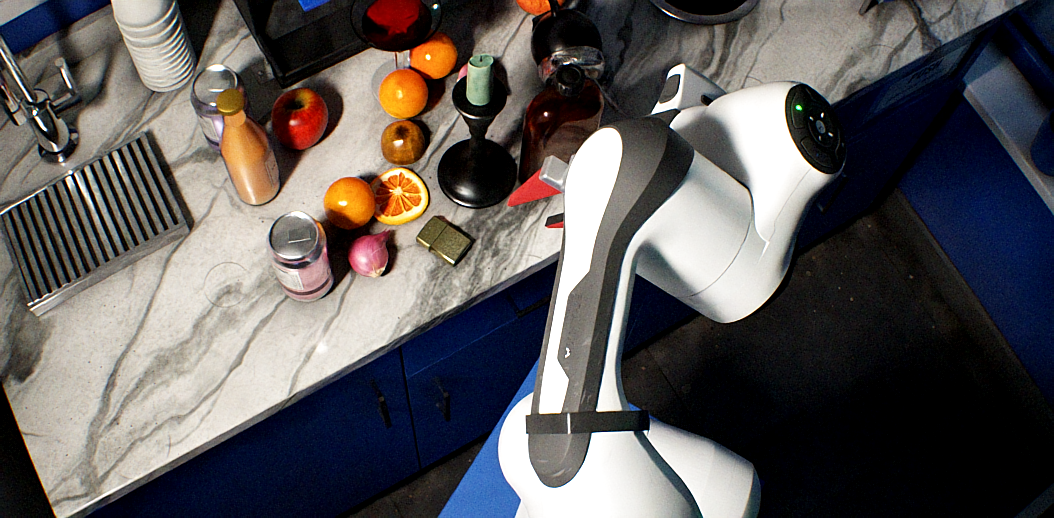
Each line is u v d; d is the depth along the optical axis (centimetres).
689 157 71.1
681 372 215.7
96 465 110.9
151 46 120.5
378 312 120.6
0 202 122.2
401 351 131.2
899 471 210.6
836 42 140.5
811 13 142.0
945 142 202.8
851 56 139.7
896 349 221.1
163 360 116.3
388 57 133.9
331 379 119.0
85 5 125.3
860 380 217.8
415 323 120.4
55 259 117.4
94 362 115.4
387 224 124.9
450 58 128.8
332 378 118.9
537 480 93.9
